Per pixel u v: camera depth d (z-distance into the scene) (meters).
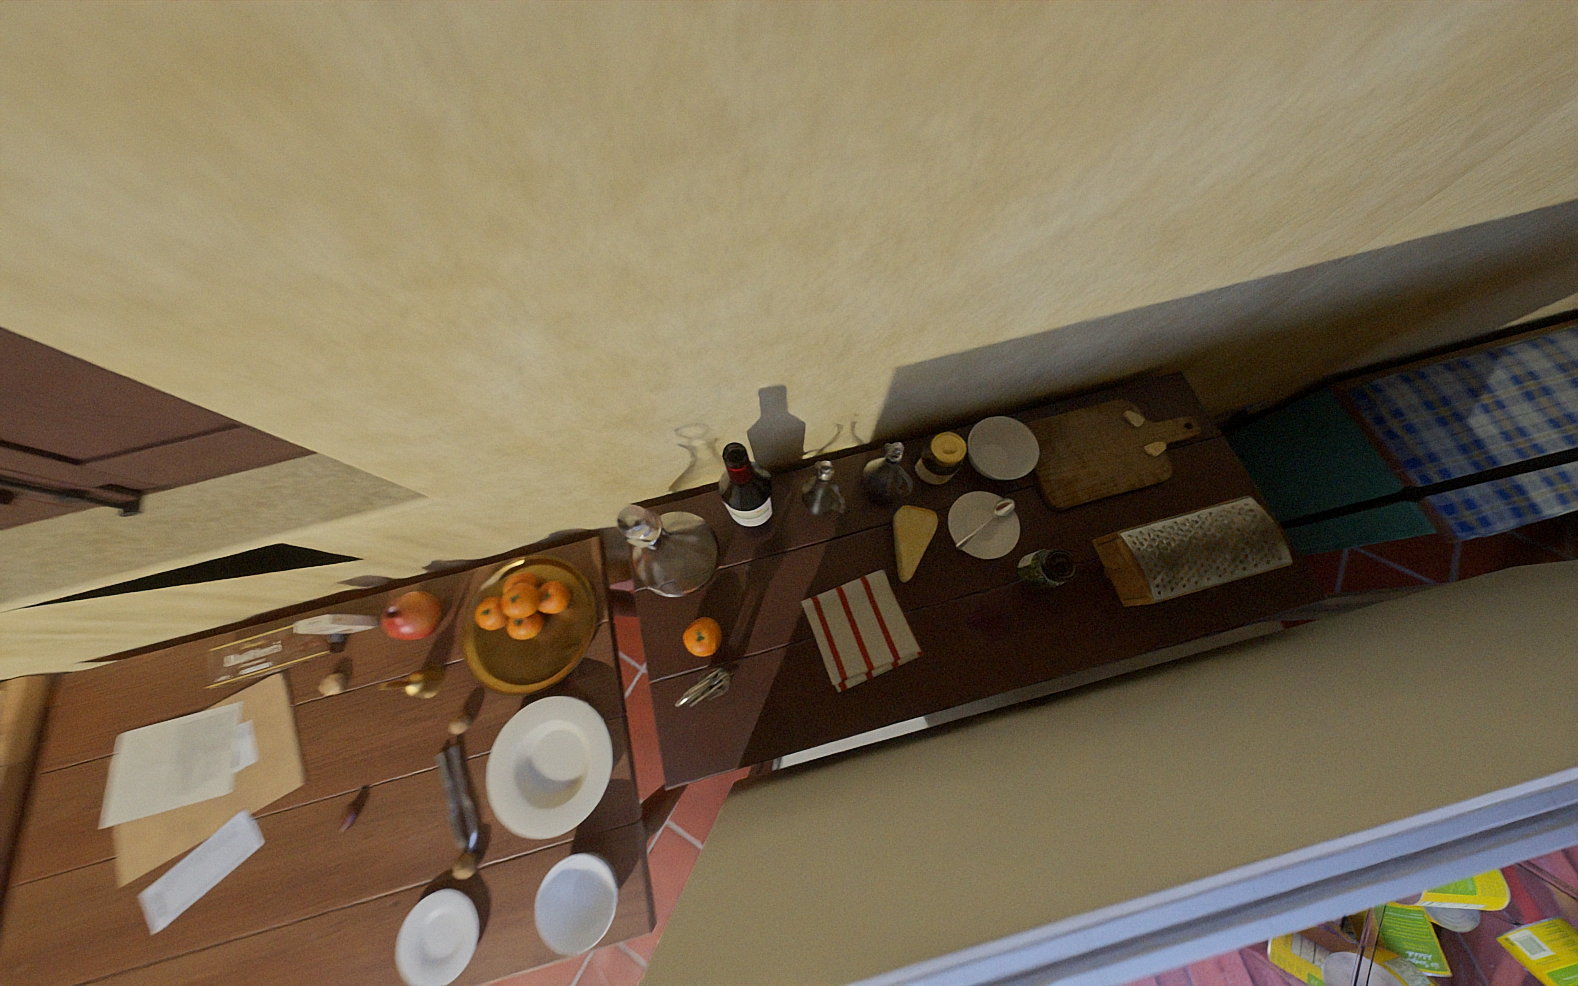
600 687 0.861
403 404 0.478
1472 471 1.194
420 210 0.310
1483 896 0.575
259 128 0.251
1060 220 0.476
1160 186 0.467
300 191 0.282
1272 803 0.349
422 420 0.509
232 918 0.766
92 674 0.901
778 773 0.799
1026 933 0.286
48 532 0.688
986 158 0.385
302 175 0.275
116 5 0.202
